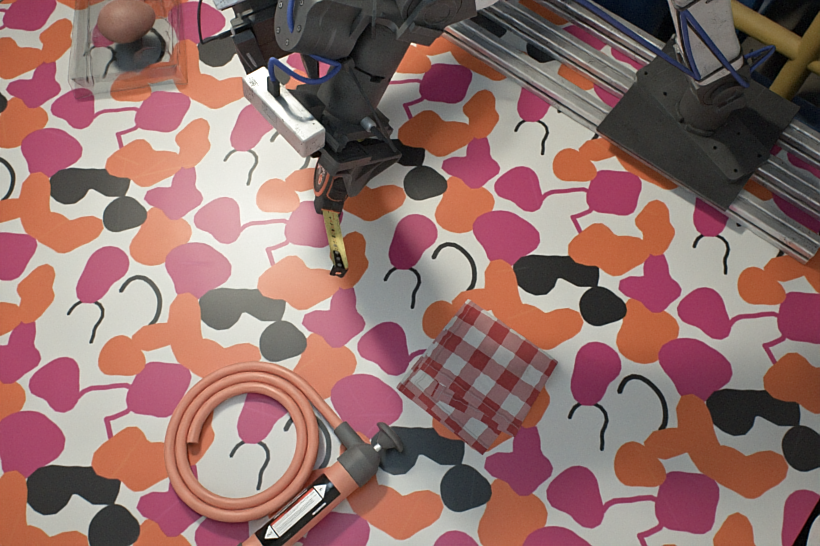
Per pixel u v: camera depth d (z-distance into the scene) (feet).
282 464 3.107
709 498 3.034
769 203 3.518
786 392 3.189
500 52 3.734
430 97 3.761
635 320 3.316
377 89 2.489
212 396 3.173
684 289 3.366
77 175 3.624
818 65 4.790
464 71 3.816
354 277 3.409
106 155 3.663
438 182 3.583
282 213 3.533
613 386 3.208
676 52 3.172
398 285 3.392
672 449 3.108
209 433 3.158
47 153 3.671
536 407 3.180
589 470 3.081
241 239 3.487
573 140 3.658
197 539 3.003
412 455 3.113
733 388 3.198
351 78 2.451
